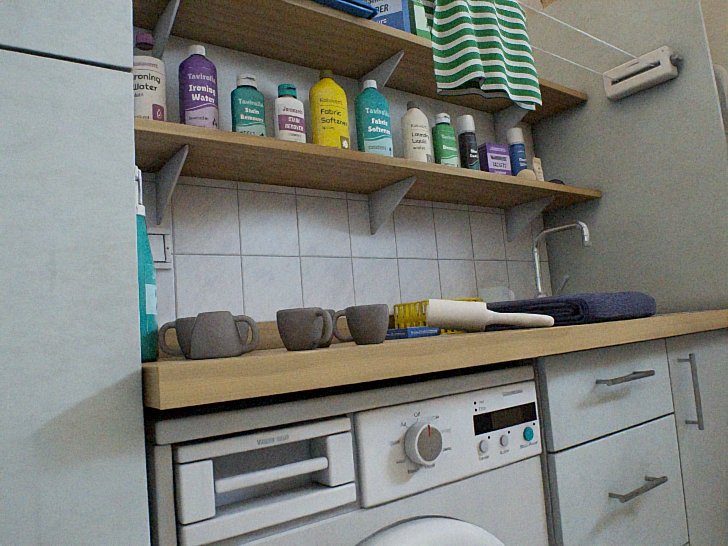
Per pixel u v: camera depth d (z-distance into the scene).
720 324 1.227
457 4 1.047
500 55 1.095
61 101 0.529
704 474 1.175
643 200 1.642
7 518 0.455
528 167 1.927
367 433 0.693
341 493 0.659
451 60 1.037
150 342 0.760
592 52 1.774
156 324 0.784
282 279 1.299
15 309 0.482
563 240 1.861
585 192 1.695
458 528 0.718
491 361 0.767
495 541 0.751
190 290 1.167
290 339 0.749
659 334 1.054
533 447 0.872
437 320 0.991
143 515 0.519
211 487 0.571
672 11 1.568
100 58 0.556
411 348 0.686
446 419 0.773
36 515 0.468
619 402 1.014
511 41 1.161
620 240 1.700
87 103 0.543
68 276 0.511
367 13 1.243
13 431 0.468
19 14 0.516
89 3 0.557
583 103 1.801
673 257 1.571
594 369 0.981
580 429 0.933
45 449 0.480
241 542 0.590
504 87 1.086
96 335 0.518
